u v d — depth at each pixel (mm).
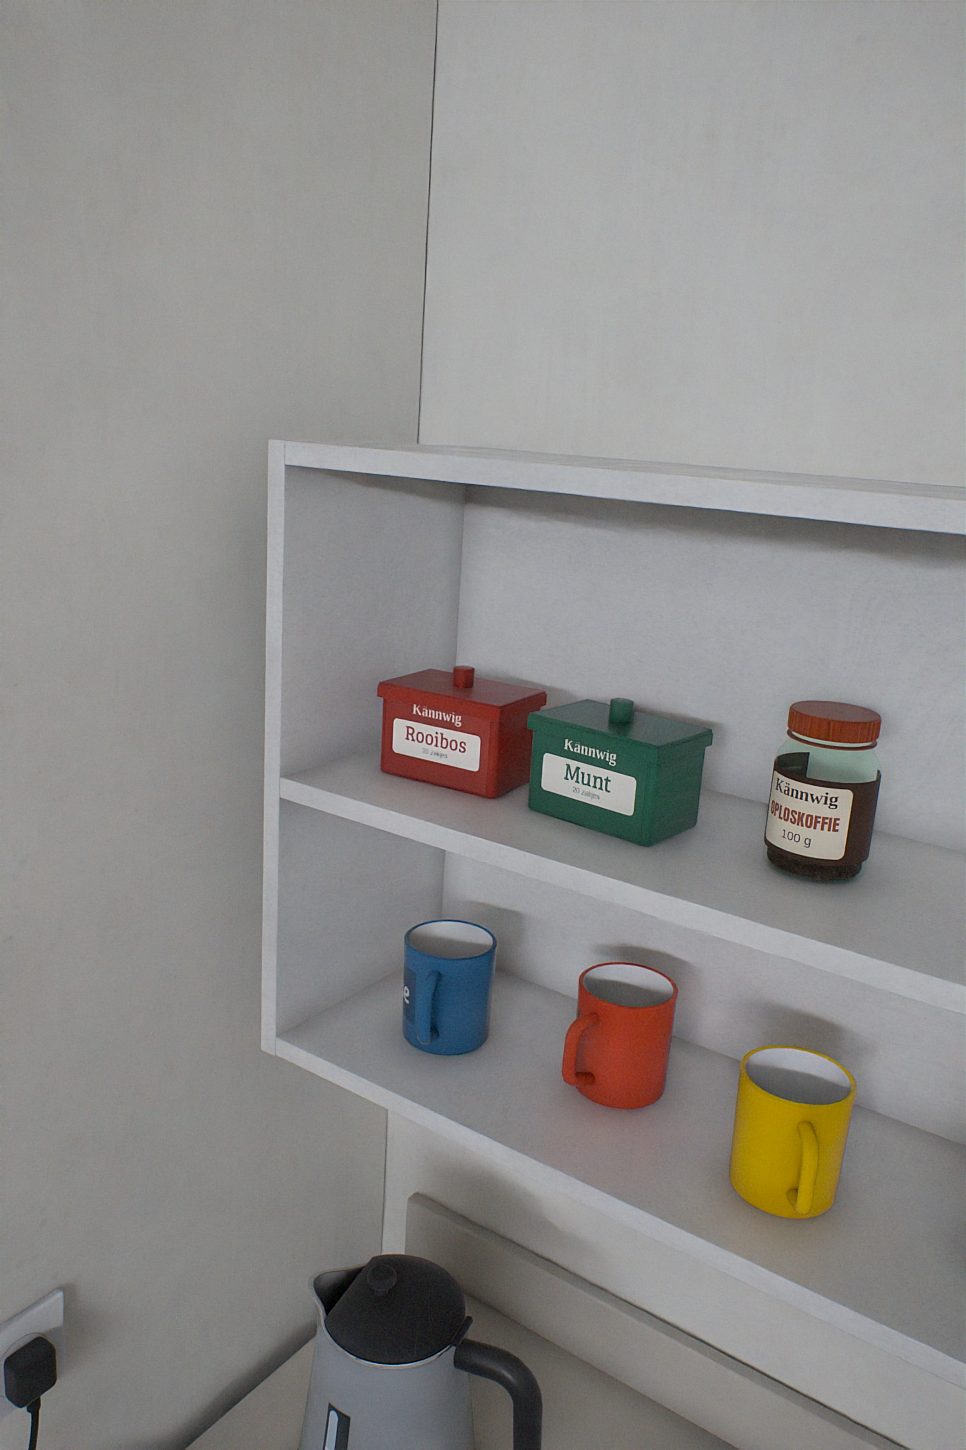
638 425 985
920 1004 922
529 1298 1209
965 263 819
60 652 835
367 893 1083
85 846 888
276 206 918
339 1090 1227
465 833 850
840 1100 801
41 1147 911
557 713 894
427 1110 923
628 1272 1155
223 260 885
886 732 899
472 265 1050
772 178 885
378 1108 1295
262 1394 1117
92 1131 952
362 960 1097
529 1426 911
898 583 873
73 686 850
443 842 863
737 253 910
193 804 972
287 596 917
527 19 976
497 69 1000
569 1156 874
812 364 893
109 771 893
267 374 945
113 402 830
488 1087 958
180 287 858
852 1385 1033
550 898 1113
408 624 1053
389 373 1067
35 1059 889
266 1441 1067
